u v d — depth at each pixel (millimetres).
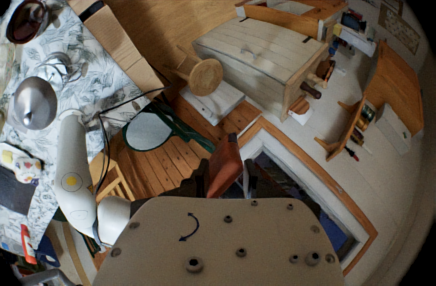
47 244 496
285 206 67
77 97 317
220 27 1110
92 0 174
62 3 115
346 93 893
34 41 116
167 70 1235
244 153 966
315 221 52
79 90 311
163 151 1181
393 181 466
